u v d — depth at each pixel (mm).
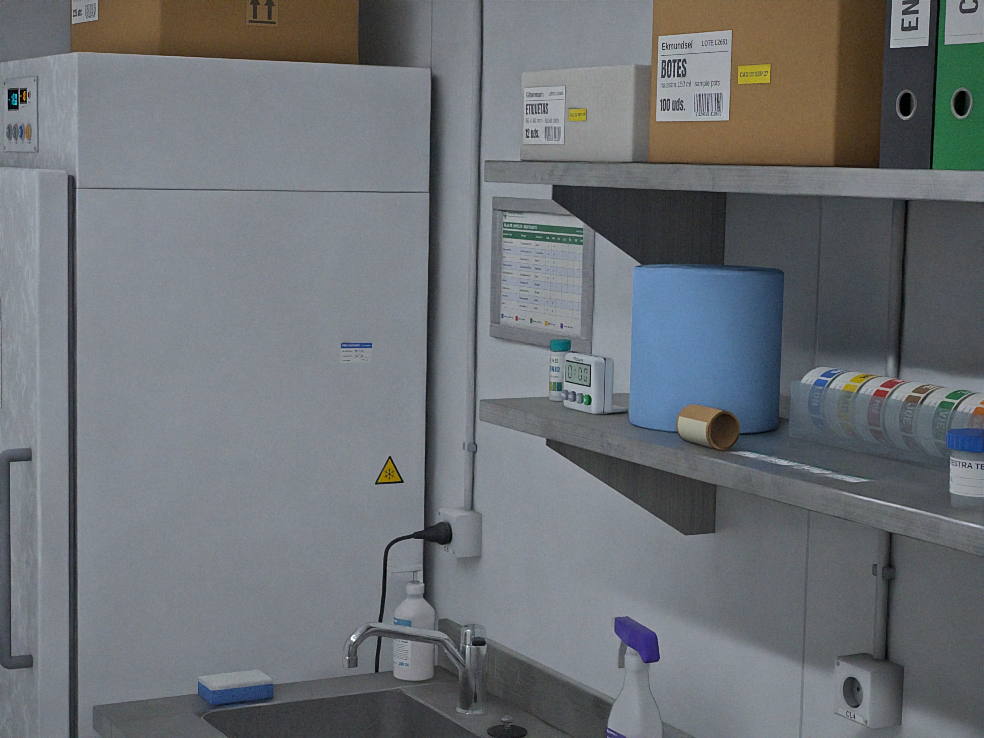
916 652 2387
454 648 3145
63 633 3229
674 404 2391
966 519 1846
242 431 3338
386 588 3502
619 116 2402
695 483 2736
